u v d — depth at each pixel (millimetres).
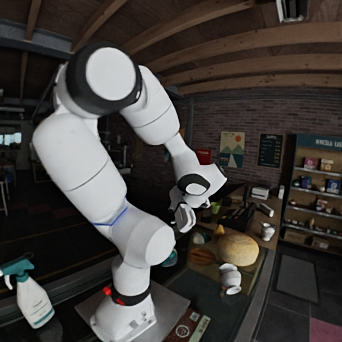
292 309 1087
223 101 3044
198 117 3461
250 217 1100
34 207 2940
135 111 291
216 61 2107
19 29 1051
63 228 2394
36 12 797
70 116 206
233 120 2962
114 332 307
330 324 790
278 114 2401
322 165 1943
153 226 312
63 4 930
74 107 197
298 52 1399
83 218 2880
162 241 298
